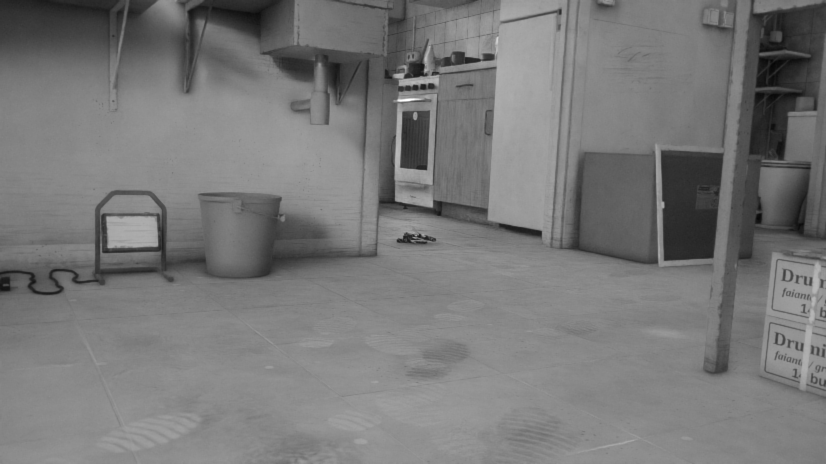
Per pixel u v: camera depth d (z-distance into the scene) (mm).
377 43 2221
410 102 4578
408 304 1915
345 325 1660
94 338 1458
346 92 2602
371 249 2718
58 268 2185
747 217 3138
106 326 1553
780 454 1037
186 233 2381
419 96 4580
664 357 1518
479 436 1050
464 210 4284
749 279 2603
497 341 1583
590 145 3215
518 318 1813
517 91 3667
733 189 1379
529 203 3600
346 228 2668
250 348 1439
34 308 1680
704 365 1438
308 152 2558
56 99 2144
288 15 2122
